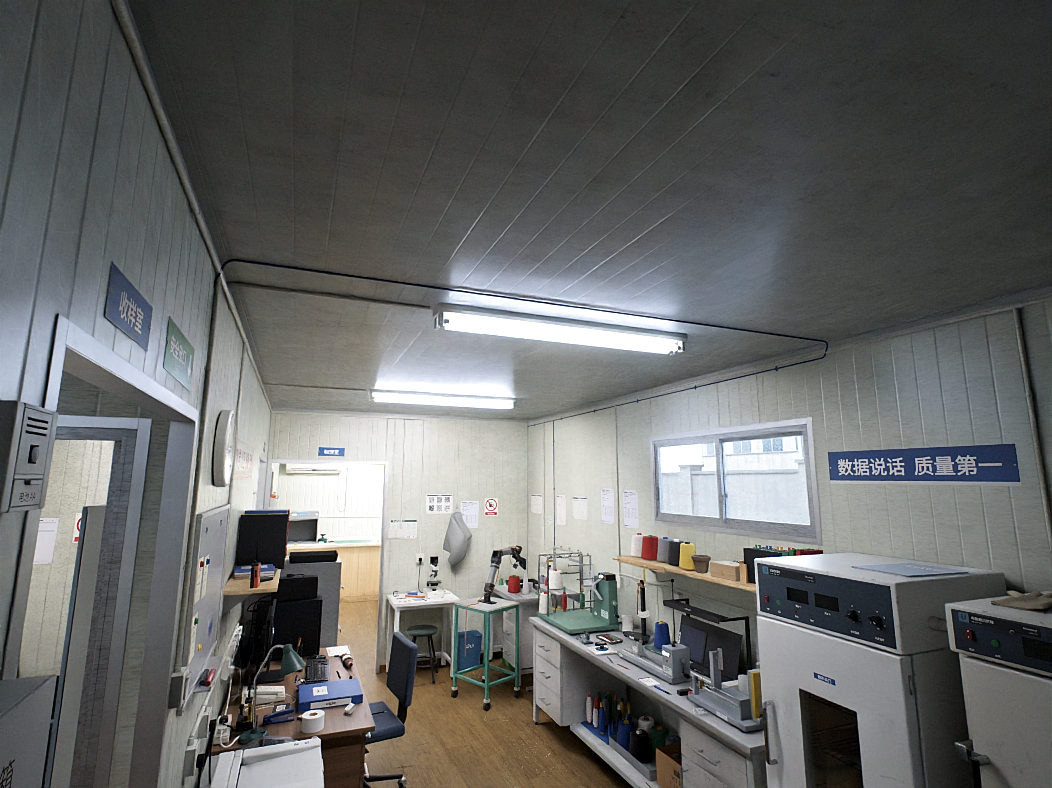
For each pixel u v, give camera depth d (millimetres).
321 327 2605
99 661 1445
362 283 2021
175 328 1284
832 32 885
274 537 3158
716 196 1394
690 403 3820
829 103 1051
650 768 3343
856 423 2669
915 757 1732
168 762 1592
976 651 1603
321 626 3871
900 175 1297
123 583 1488
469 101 1049
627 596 4371
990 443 2145
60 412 1497
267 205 1450
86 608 2227
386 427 5889
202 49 925
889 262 1807
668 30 882
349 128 1131
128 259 928
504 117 1095
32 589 3600
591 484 5026
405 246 1700
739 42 906
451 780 3516
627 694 4280
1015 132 1135
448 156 1227
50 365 668
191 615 1703
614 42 907
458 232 1603
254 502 4189
